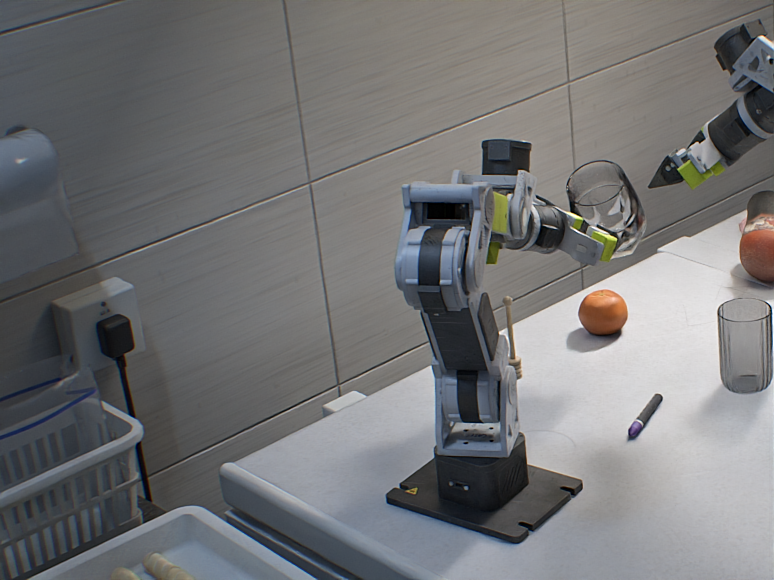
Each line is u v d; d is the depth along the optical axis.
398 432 2.125
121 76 1.993
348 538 1.932
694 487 1.985
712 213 2.840
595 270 2.671
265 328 2.241
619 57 2.582
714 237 2.584
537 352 2.291
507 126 2.455
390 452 2.084
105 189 2.018
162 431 2.168
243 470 2.064
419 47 2.300
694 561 1.857
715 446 2.062
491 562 1.873
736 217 2.645
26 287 1.978
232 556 1.916
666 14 2.631
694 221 2.812
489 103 2.418
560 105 2.520
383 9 2.240
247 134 2.140
